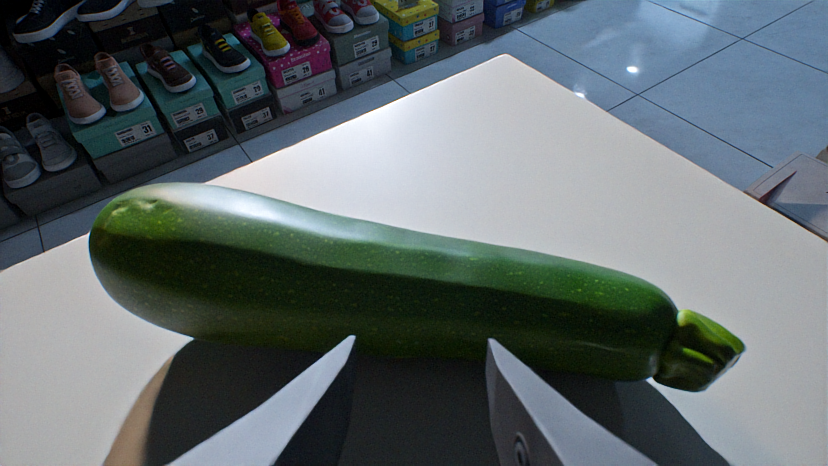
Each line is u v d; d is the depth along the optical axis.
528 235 0.199
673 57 1.749
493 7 1.880
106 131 1.332
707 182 0.214
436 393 0.157
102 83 1.443
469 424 0.150
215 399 0.159
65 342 0.176
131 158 1.420
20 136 1.454
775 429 0.145
